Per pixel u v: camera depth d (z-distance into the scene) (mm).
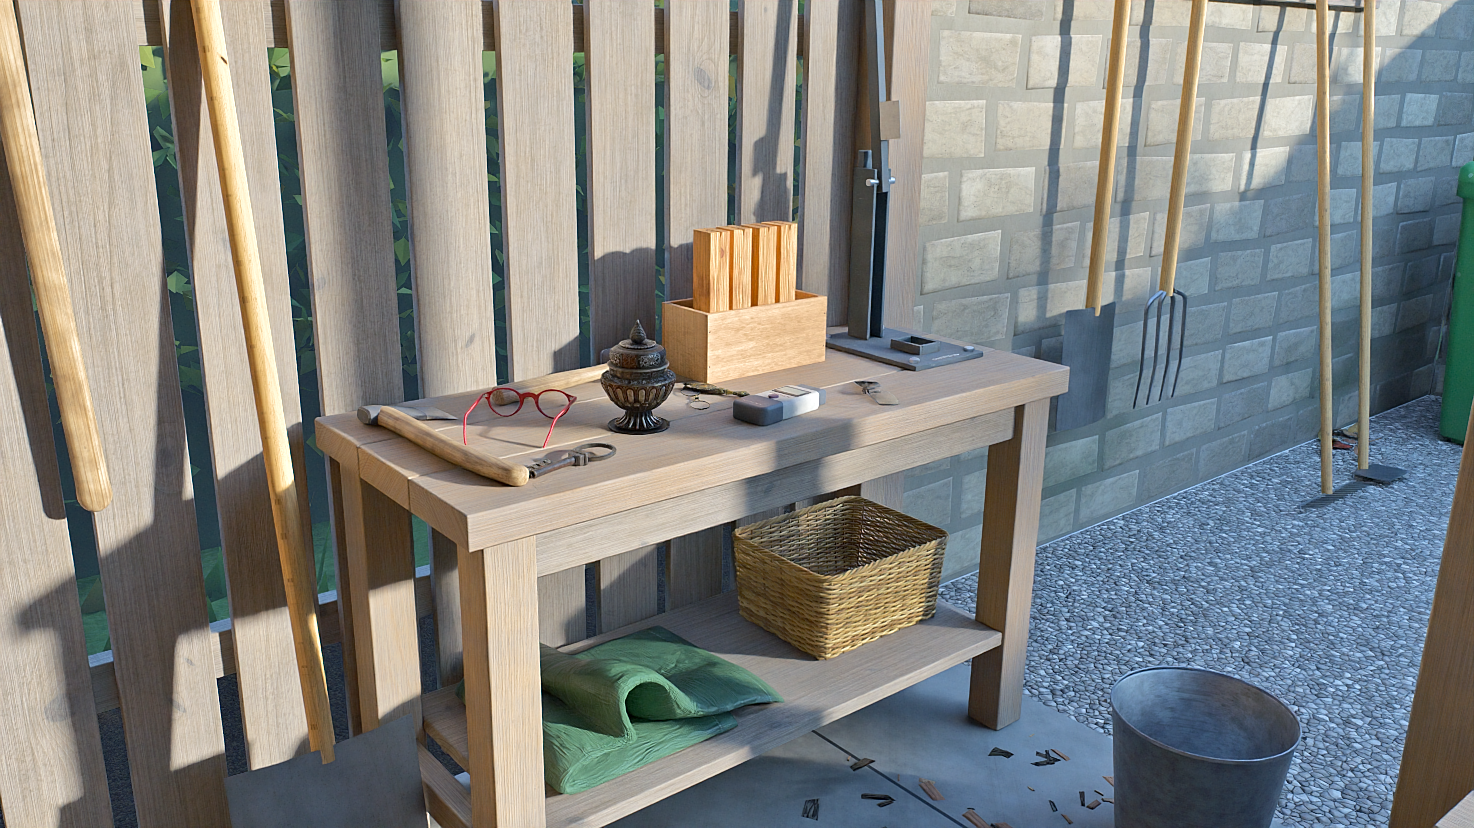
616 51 1800
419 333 1703
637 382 1548
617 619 2060
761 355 1874
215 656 1642
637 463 1460
